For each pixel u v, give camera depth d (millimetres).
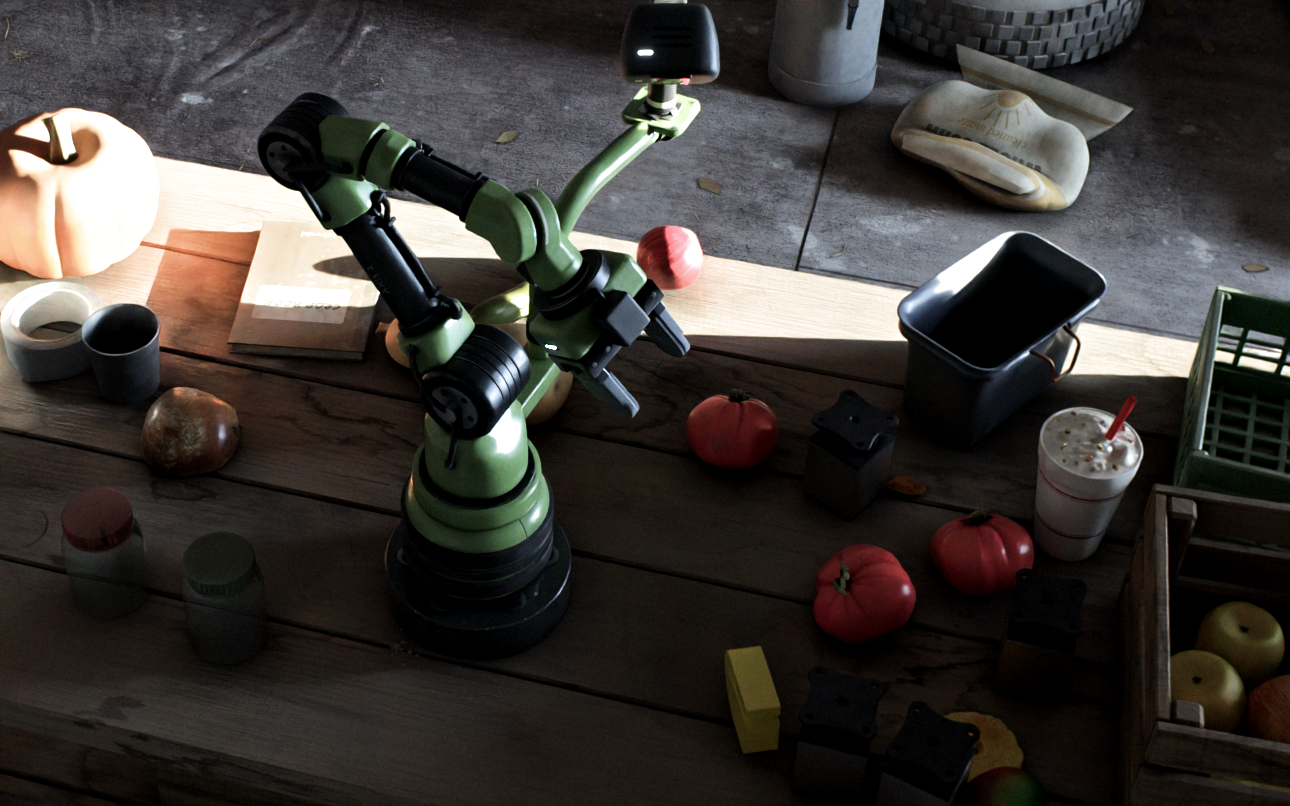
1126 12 3898
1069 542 1956
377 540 2005
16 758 2485
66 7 4114
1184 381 2167
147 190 2277
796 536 2006
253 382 2173
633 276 1655
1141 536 1862
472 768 1804
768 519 2023
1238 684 1771
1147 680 1703
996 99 3667
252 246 2342
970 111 3681
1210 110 3834
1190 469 1915
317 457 2090
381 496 2049
